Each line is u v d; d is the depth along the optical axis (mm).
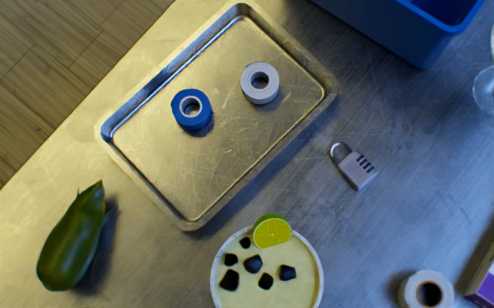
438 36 867
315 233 942
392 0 848
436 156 964
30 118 1955
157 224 953
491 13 1018
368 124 980
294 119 985
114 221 956
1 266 945
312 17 1026
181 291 928
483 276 862
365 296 918
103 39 2011
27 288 936
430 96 988
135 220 955
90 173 975
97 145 986
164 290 929
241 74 1006
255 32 1022
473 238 933
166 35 1027
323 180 961
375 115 983
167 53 1019
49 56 2003
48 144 989
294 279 770
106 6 2038
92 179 973
